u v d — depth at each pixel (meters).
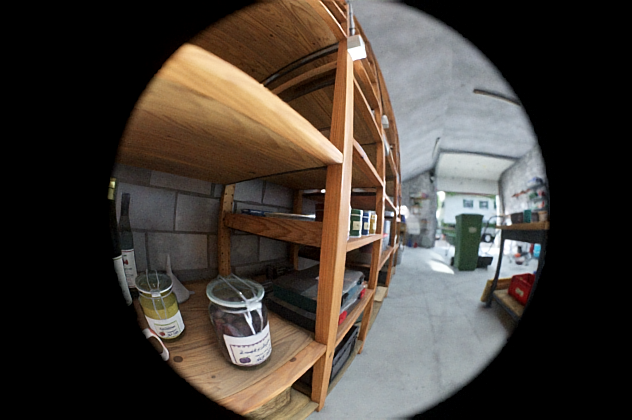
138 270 0.198
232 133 0.163
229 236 0.516
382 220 0.654
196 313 0.233
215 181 0.449
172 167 0.263
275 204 0.797
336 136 0.281
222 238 0.488
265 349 0.169
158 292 0.120
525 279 0.441
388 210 1.343
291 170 0.328
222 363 0.130
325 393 0.257
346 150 0.281
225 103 0.104
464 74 1.039
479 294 0.996
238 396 0.074
